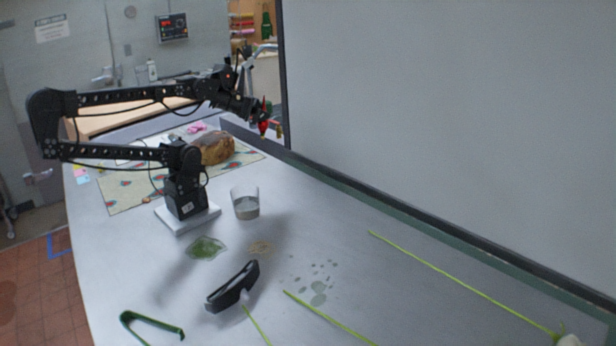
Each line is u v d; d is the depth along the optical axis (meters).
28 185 2.490
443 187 0.745
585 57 0.410
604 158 0.426
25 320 1.447
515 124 0.560
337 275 0.661
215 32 3.375
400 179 0.847
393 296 0.595
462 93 0.635
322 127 1.036
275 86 4.202
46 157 0.529
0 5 1.860
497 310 0.522
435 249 0.705
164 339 0.521
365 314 0.562
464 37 0.589
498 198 0.633
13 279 1.747
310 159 1.137
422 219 0.821
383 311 0.564
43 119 0.509
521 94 0.532
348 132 0.951
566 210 0.510
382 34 0.747
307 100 1.052
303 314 0.573
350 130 0.942
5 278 1.743
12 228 2.315
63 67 2.424
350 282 0.640
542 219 0.558
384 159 0.872
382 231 0.784
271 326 0.551
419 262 0.673
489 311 0.524
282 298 0.612
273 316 0.572
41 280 1.775
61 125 2.560
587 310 0.489
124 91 0.657
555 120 0.491
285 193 0.978
